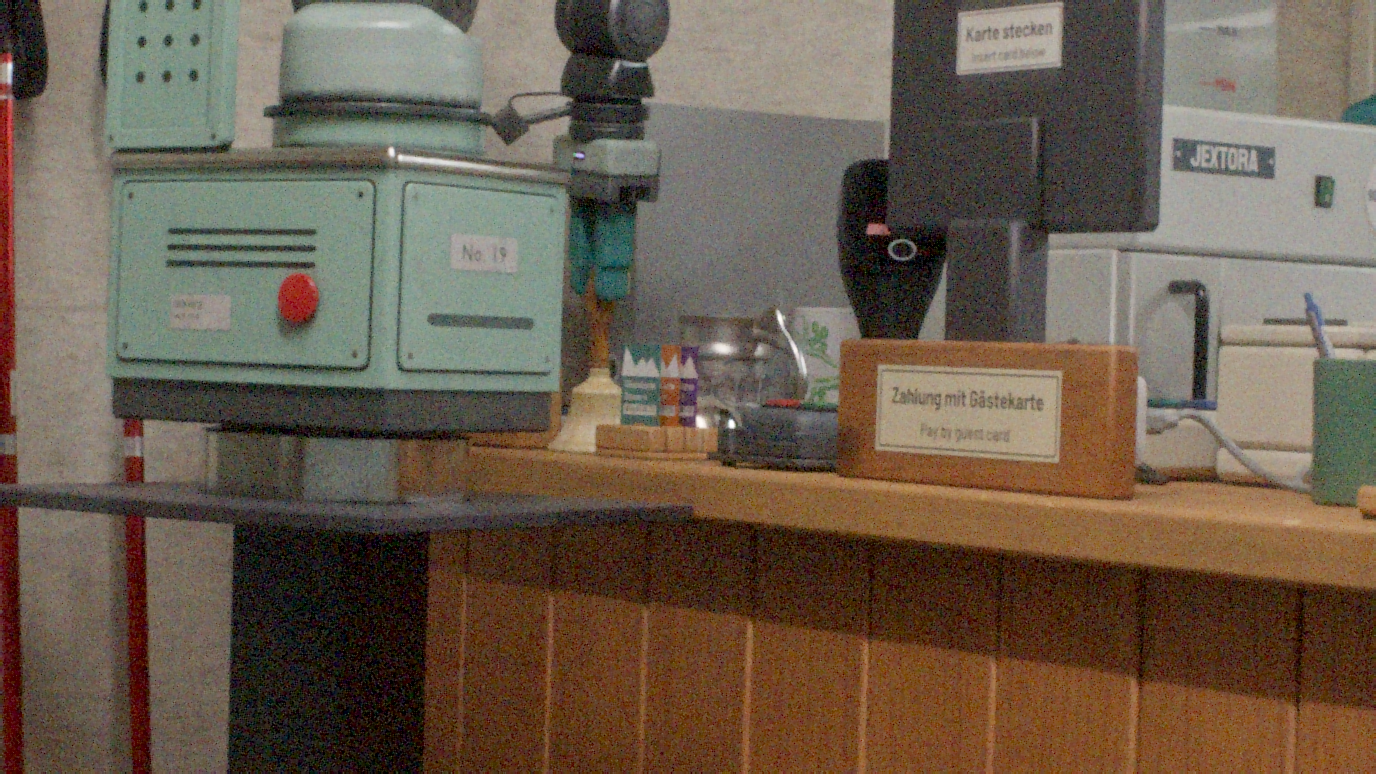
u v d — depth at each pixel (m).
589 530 2.591
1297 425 2.330
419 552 2.273
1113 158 2.439
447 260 2.159
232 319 2.179
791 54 3.286
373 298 2.116
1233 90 3.032
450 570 2.778
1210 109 2.977
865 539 2.227
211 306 2.188
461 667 2.761
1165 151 2.941
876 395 2.274
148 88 2.226
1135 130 2.420
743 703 2.402
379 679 2.239
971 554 2.181
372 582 2.229
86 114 2.863
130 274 2.230
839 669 2.303
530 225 2.237
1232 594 1.966
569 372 3.150
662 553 2.499
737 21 3.249
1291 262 3.037
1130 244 2.926
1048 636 2.110
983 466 2.172
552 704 2.632
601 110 2.628
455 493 2.234
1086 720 2.076
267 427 2.223
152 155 2.221
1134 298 2.924
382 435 2.205
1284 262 3.031
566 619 2.617
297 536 2.221
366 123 2.175
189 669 2.933
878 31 3.346
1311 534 1.860
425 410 2.156
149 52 2.226
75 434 2.865
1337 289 3.067
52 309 2.850
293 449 2.171
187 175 2.207
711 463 2.518
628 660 2.537
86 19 2.860
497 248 2.205
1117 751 2.050
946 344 2.210
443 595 2.787
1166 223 2.944
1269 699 1.936
